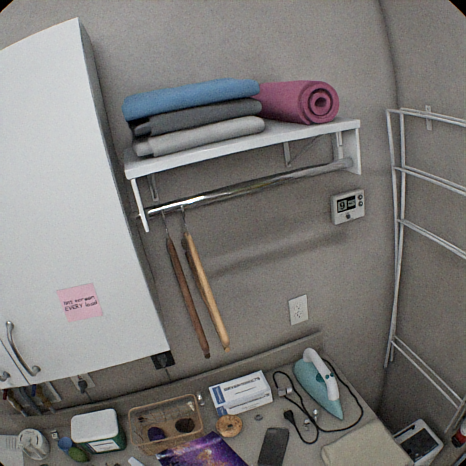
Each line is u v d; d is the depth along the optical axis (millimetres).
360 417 991
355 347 1444
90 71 566
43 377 692
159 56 810
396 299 1321
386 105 1050
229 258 1089
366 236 1223
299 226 1121
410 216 1187
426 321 1225
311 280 1219
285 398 1141
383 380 1640
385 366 1491
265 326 1236
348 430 963
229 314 1169
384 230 1240
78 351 694
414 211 1157
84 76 508
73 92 513
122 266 655
